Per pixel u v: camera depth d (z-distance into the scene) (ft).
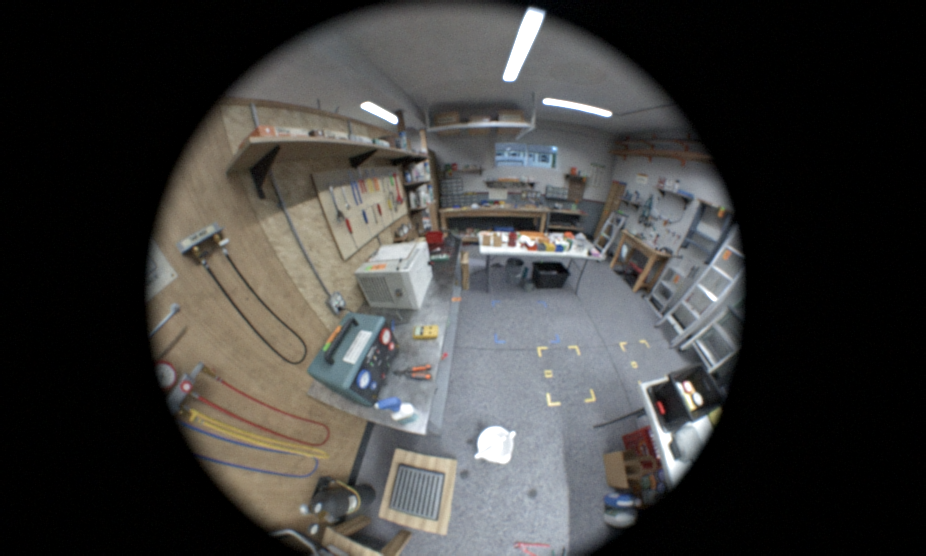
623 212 8.107
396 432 3.860
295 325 2.134
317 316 2.623
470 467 3.030
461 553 1.350
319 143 1.474
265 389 1.469
